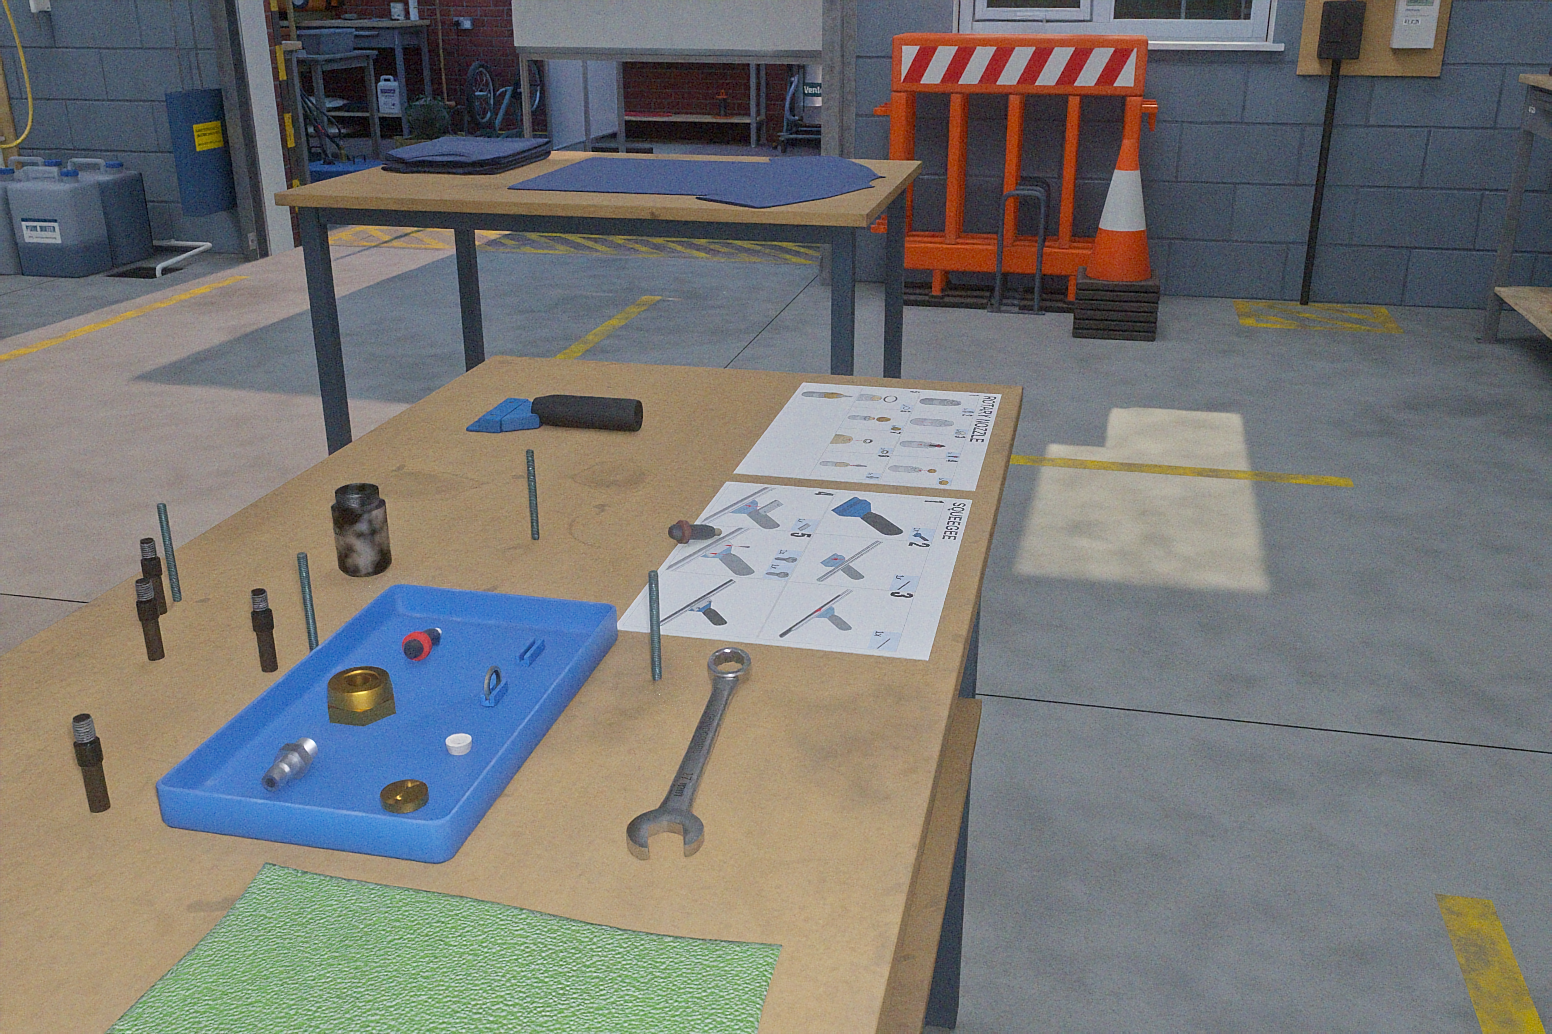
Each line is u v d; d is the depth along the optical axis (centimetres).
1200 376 451.2
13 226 599.8
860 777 75.7
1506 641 271.5
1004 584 296.9
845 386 147.6
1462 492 349.8
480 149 317.6
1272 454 377.6
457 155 311.6
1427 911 193.1
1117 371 456.9
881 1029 59.7
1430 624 278.6
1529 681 256.1
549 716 79.7
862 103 564.1
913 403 141.7
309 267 286.8
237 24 607.3
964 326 515.6
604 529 109.6
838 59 550.1
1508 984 179.1
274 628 92.9
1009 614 282.9
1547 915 192.3
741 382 149.2
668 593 98.1
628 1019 58.0
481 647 89.4
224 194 629.1
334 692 79.9
